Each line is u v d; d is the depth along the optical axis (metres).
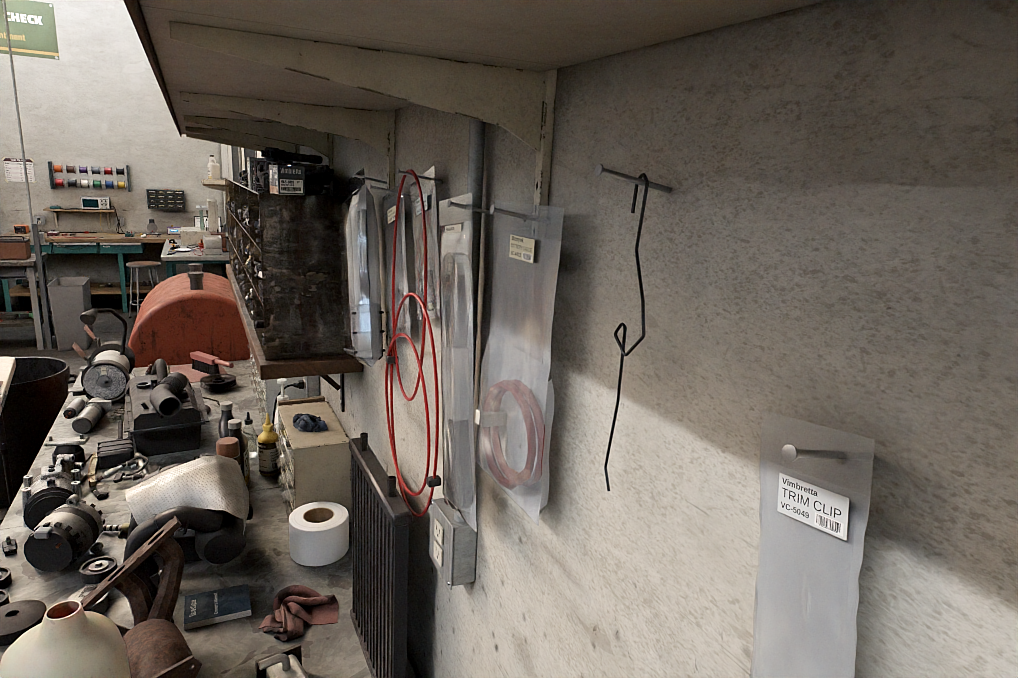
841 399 0.413
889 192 0.377
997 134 0.325
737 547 0.503
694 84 0.516
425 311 0.995
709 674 0.541
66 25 7.410
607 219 0.635
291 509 1.930
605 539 0.673
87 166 7.763
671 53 0.538
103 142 7.833
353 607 1.465
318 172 1.623
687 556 0.557
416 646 1.352
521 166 0.794
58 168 7.591
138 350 3.207
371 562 1.276
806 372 0.436
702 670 0.548
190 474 1.585
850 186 0.399
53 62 7.440
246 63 0.753
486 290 0.913
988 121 0.328
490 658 0.982
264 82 0.917
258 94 1.079
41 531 1.520
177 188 8.294
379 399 1.514
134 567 1.327
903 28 0.364
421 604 1.300
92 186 7.892
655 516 0.594
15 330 6.737
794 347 0.444
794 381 0.445
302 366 1.568
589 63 0.647
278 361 1.562
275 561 1.686
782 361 0.453
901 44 0.365
